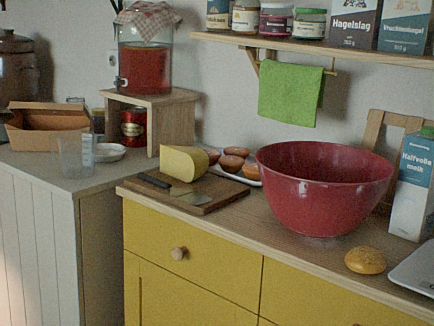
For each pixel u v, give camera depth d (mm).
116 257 1453
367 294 927
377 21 1128
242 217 1173
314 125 1256
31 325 1597
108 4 1844
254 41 1245
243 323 1162
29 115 1627
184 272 1249
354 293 960
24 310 1603
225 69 1580
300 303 1046
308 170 1238
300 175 1235
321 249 1045
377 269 949
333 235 1067
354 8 1131
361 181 1182
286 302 1069
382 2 1126
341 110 1369
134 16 1446
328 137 1412
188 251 1223
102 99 1988
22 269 1548
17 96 2035
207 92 1647
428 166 1035
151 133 1512
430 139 1029
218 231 1125
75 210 1303
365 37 1133
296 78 1256
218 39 1312
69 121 1634
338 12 1154
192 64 1660
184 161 1302
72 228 1320
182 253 1201
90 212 1340
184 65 1682
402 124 1254
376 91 1297
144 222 1302
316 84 1225
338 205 999
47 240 1414
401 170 1077
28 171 1390
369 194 1006
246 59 1523
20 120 1615
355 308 966
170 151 1331
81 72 2032
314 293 1018
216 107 1638
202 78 1647
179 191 1245
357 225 1069
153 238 1294
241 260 1122
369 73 1297
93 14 1907
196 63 1648
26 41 2022
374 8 1107
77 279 1365
